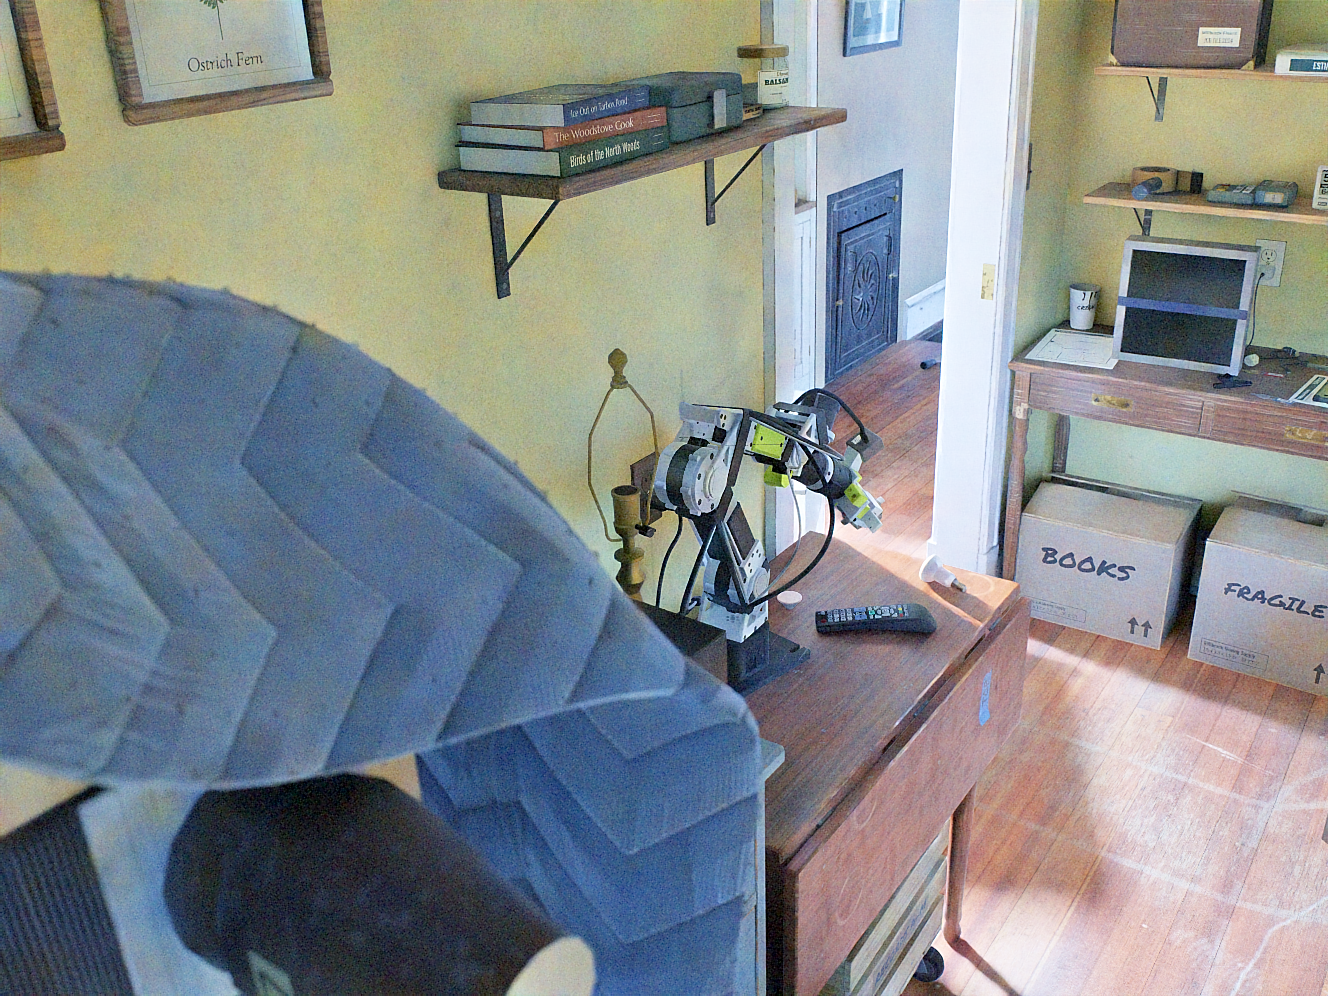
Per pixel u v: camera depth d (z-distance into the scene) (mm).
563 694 317
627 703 373
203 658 268
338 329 1340
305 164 1257
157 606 262
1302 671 2965
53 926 277
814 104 4595
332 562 312
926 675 1774
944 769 1818
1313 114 2865
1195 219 3108
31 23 983
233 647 279
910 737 1676
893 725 1667
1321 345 3042
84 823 276
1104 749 2807
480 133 1378
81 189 1067
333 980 267
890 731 1657
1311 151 2896
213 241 1188
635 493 1518
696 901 392
